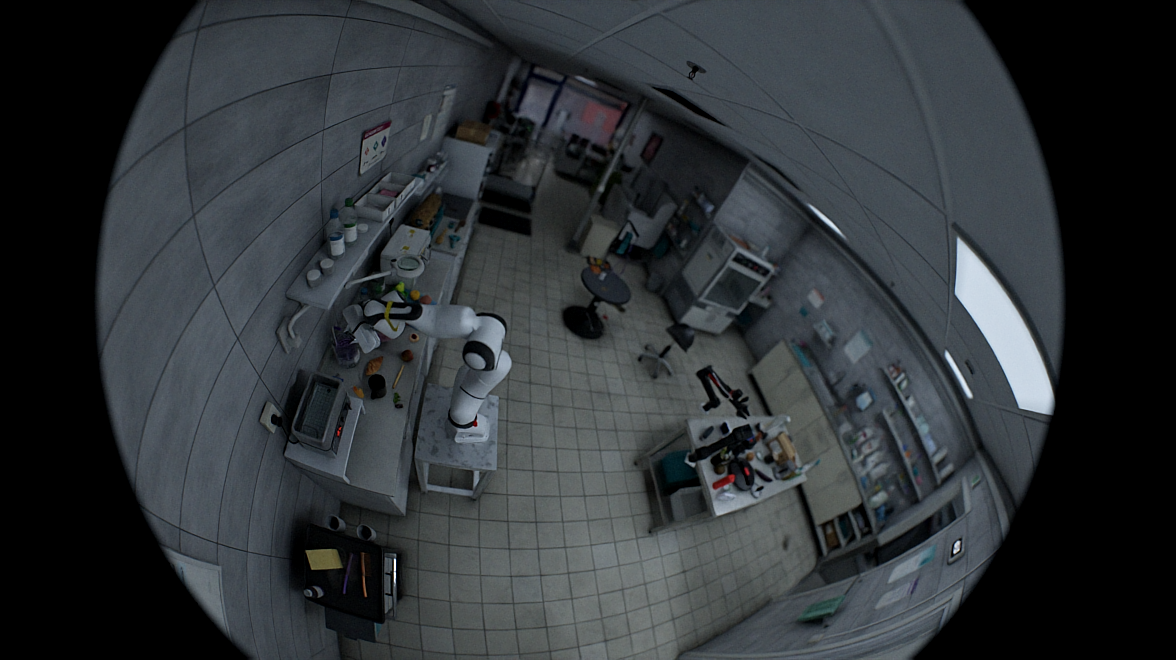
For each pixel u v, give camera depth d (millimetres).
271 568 323
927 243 484
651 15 552
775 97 631
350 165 957
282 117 420
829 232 3731
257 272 522
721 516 2260
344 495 1036
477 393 1019
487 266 3597
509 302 3309
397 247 1592
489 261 3684
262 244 523
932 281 656
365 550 682
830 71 291
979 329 323
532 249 4290
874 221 931
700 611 1439
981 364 402
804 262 4168
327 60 478
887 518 1555
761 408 3792
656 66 1180
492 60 2997
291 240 683
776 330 4498
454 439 1243
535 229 4762
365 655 482
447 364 2419
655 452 2256
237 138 282
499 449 2079
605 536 1838
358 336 974
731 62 600
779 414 3507
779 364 3744
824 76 323
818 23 194
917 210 414
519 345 2929
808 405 3107
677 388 3406
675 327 3328
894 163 363
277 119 403
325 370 1092
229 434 363
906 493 1514
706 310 4228
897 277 1445
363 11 478
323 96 562
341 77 601
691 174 4620
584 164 7783
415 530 1364
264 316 587
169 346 164
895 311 2484
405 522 1371
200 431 235
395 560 712
